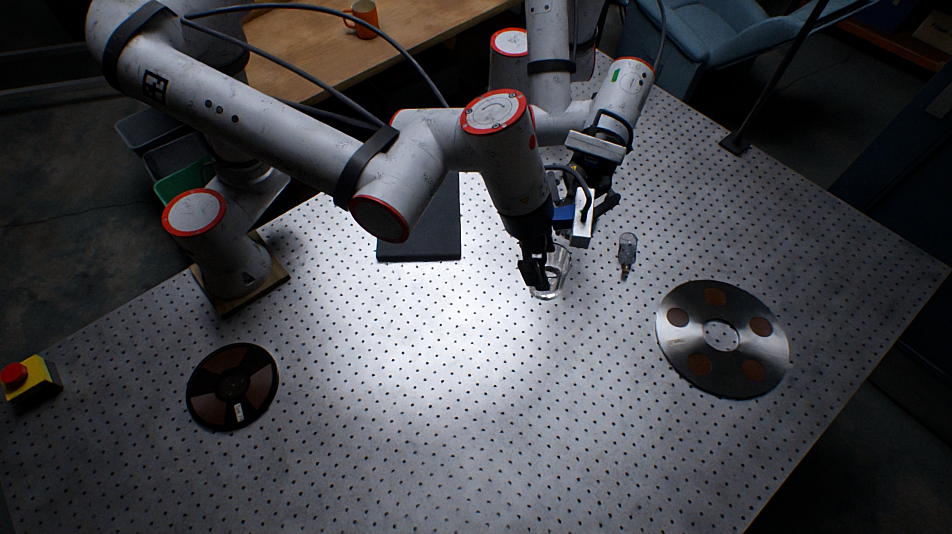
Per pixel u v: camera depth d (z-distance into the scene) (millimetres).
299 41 1599
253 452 914
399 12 1683
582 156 794
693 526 843
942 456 1657
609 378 985
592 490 875
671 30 2258
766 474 887
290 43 1593
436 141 593
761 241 1160
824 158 2393
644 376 986
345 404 961
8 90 2502
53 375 974
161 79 565
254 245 1065
